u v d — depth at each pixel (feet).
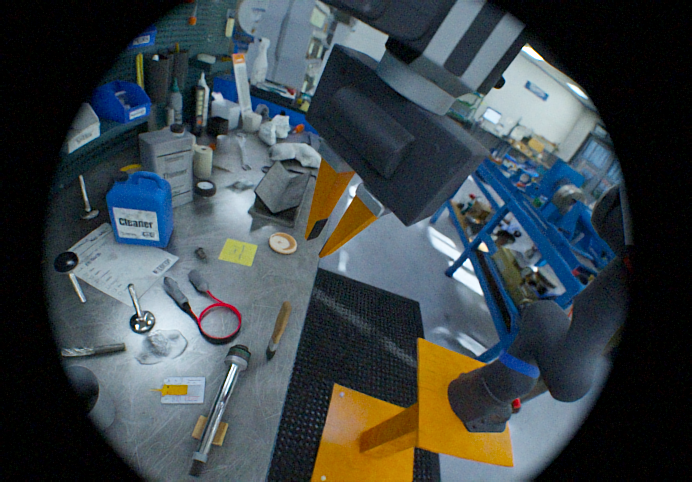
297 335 1.715
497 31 0.356
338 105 0.582
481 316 7.394
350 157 0.663
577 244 4.827
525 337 1.892
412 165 0.555
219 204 2.379
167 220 1.745
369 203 0.688
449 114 24.207
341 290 6.206
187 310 1.533
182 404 1.199
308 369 4.574
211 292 1.714
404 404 4.657
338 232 0.829
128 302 1.447
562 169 6.512
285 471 3.318
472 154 0.470
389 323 5.962
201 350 1.427
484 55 0.390
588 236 4.742
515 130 24.067
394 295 6.722
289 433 3.729
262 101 4.413
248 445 1.179
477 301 7.859
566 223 4.776
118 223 1.573
